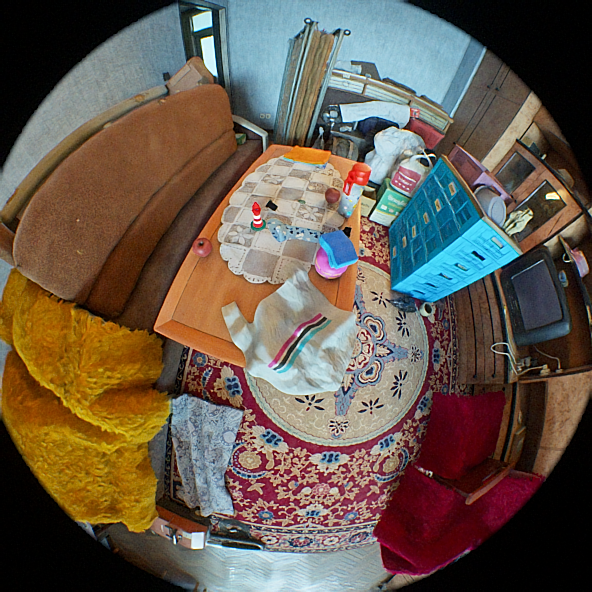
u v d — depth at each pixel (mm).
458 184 500
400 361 936
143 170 420
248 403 810
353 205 574
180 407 726
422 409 816
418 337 999
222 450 665
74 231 256
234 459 673
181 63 467
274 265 545
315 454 717
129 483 253
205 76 445
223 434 707
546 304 327
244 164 1028
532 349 503
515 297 578
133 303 583
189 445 652
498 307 670
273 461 688
